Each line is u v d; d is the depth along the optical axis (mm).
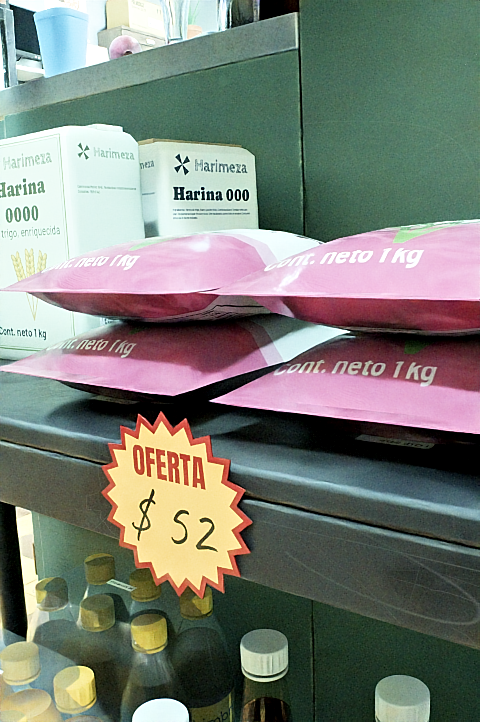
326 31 636
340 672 740
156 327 363
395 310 254
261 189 705
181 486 274
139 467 287
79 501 316
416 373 259
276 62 672
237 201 598
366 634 713
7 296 506
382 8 602
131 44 826
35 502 336
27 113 897
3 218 496
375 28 608
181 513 276
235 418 326
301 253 293
